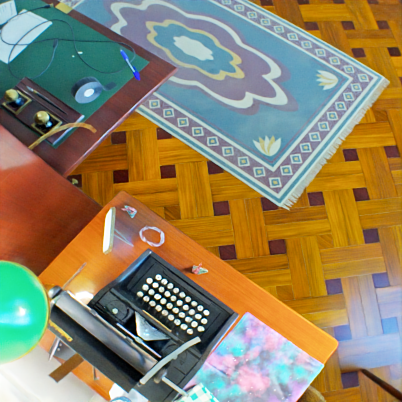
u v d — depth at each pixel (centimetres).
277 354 89.4
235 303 93.0
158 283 92.6
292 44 195.4
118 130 180.9
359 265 162.7
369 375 142.2
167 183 173.2
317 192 172.2
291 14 202.5
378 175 174.8
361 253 164.2
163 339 88.8
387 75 191.3
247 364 88.8
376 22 202.0
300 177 173.5
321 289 159.8
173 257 96.3
